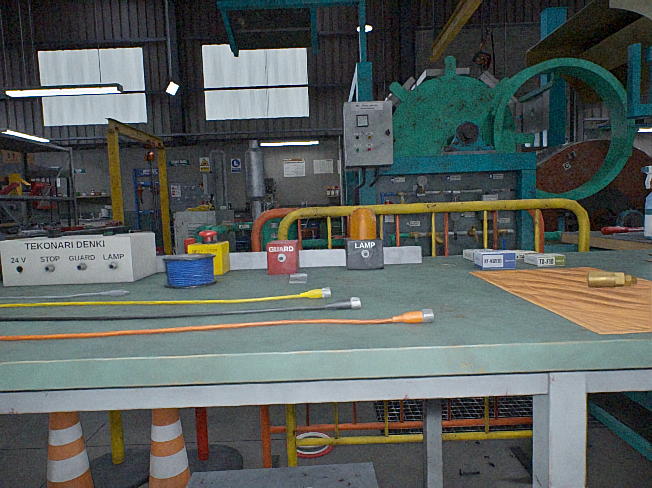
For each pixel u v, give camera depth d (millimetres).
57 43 9355
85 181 9474
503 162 2949
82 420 2125
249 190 2788
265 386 468
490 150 2947
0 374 431
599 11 3643
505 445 1775
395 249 1025
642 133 9419
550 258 901
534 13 9453
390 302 628
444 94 3322
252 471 1002
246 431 1962
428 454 1097
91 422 2101
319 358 430
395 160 2946
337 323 526
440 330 482
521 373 468
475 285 730
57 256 893
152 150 9419
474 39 9516
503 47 9511
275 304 642
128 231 4908
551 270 847
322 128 9267
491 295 649
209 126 9631
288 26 3168
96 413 2194
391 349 430
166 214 7530
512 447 1745
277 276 903
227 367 431
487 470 1615
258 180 2779
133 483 1581
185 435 1947
